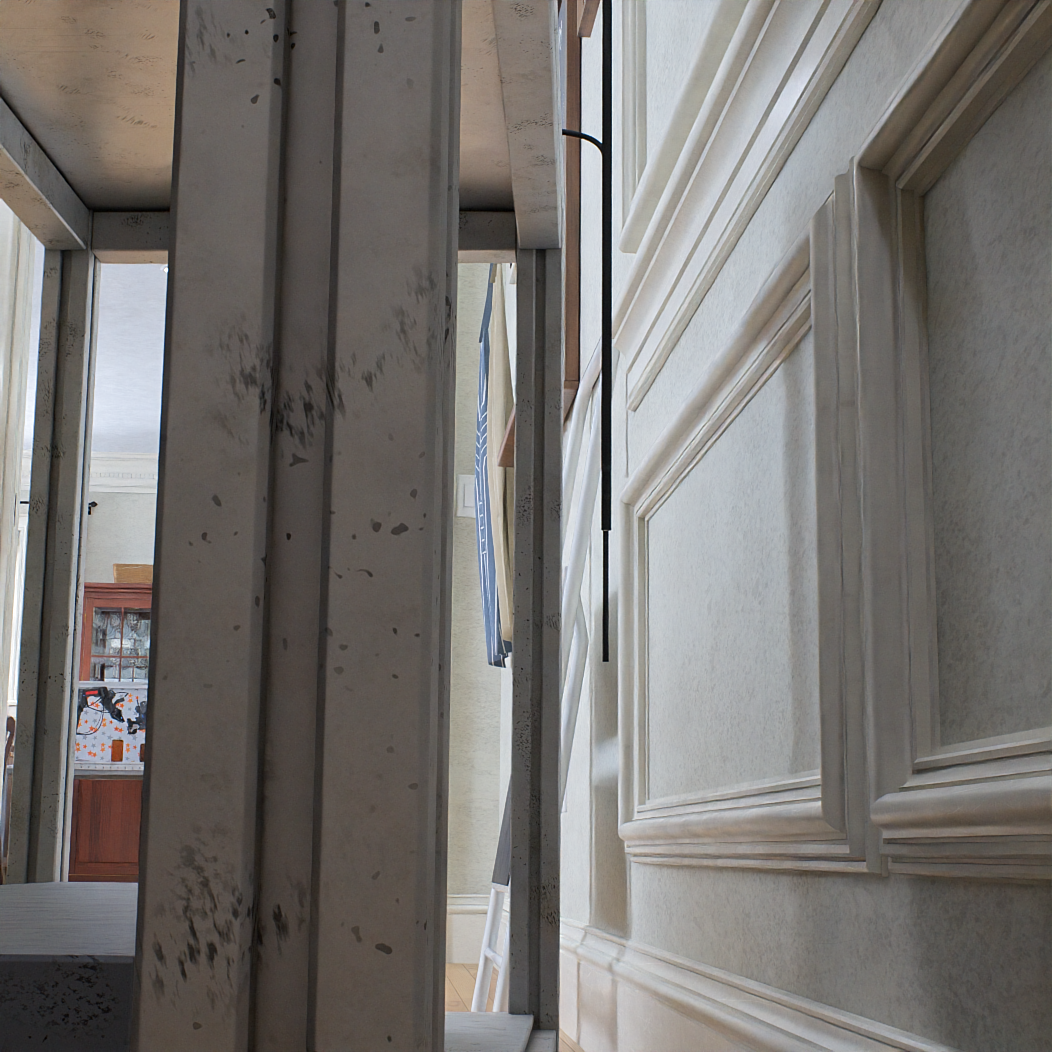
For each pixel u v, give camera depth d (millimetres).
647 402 2248
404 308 264
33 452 1529
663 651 2075
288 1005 253
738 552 1658
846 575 1200
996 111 985
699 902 1810
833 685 1202
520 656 1483
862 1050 1170
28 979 418
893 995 1136
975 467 1005
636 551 2220
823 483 1229
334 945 248
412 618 255
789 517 1456
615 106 2638
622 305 2228
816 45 1361
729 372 1625
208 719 254
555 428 1517
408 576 256
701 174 1759
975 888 987
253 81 271
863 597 1188
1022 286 938
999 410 968
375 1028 245
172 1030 246
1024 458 929
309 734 260
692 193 1809
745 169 1619
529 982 1443
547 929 1443
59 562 1511
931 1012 1059
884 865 1154
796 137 1451
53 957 420
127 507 12949
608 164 838
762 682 1542
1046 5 879
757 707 1560
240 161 269
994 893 957
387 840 250
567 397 3066
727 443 1724
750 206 1608
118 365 10448
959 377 1036
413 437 260
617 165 2363
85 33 1231
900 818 1025
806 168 1427
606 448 814
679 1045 1800
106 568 12859
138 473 12937
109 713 12098
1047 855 829
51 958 419
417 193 267
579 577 2387
